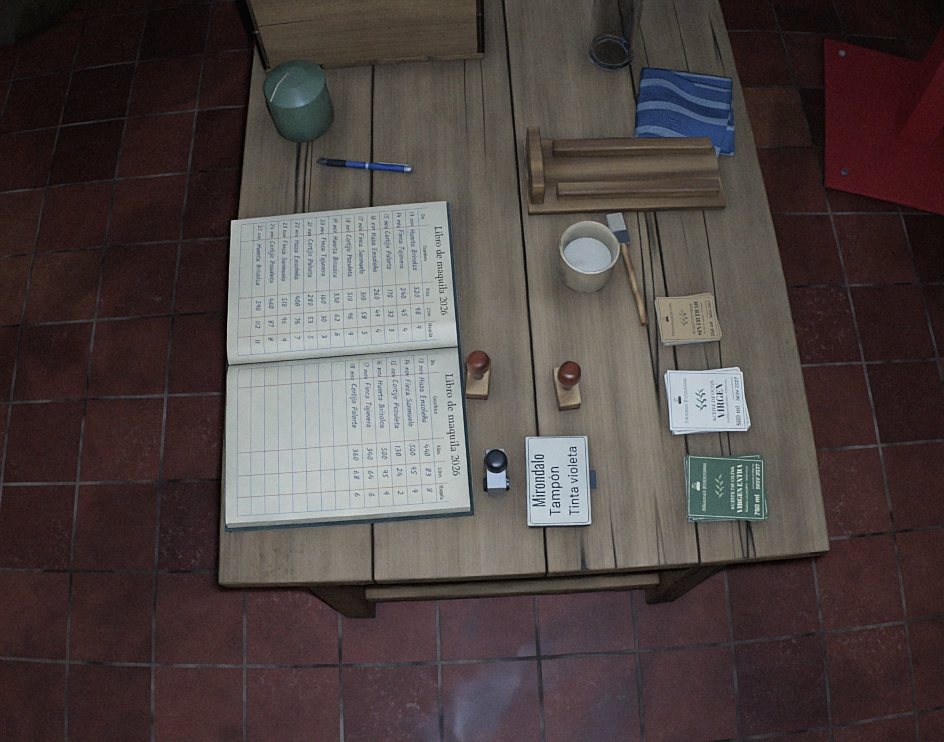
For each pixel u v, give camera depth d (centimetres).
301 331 117.7
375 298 119.3
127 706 175.7
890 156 219.2
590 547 108.7
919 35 237.0
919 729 169.3
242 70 234.6
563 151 126.0
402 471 111.2
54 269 213.8
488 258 123.3
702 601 181.6
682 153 126.9
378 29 128.6
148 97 232.5
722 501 109.2
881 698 172.3
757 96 228.0
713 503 109.2
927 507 187.0
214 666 178.8
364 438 112.8
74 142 228.0
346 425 113.5
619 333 118.9
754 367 116.7
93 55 239.4
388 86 134.6
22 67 239.3
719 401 114.0
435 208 124.1
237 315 118.9
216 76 234.2
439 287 119.6
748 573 183.4
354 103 133.6
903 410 195.5
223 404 199.8
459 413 113.8
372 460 111.8
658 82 131.2
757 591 182.0
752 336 118.3
